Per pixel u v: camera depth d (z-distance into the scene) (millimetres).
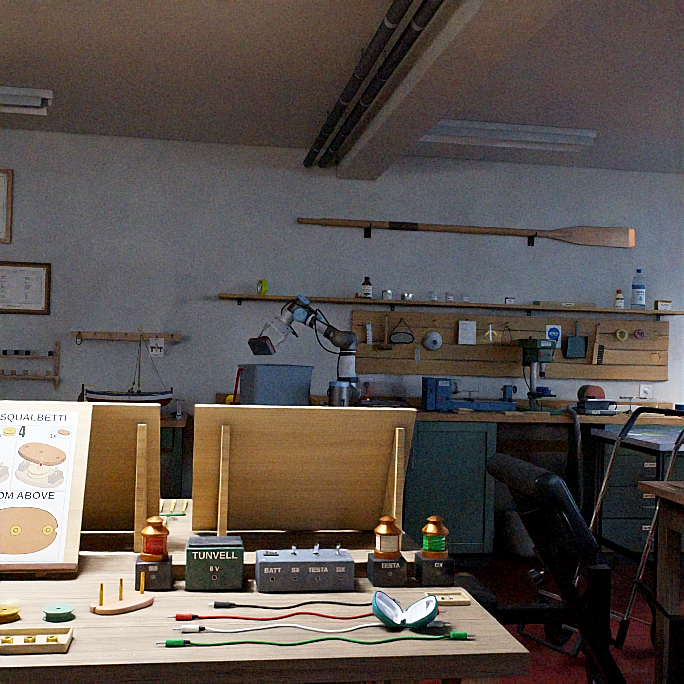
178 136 4970
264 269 5130
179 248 5051
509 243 5373
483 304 5117
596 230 5431
